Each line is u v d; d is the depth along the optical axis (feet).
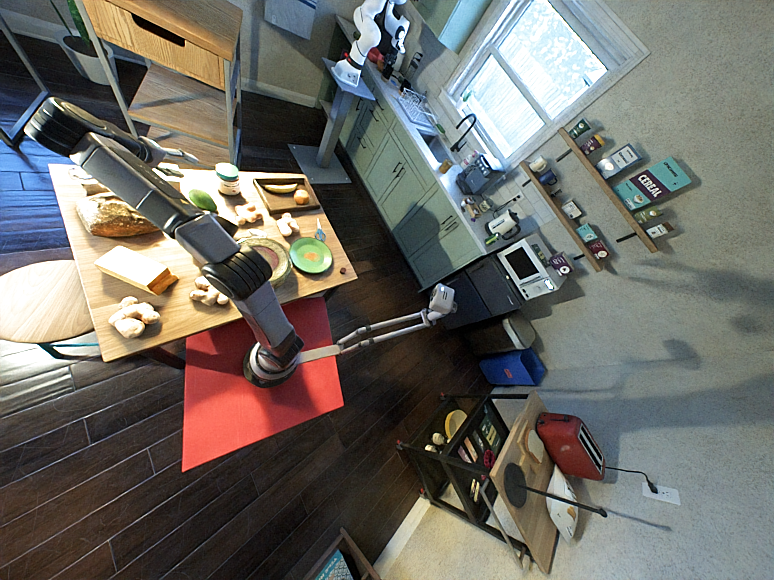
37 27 4.788
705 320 4.651
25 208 3.723
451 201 5.829
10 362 3.049
